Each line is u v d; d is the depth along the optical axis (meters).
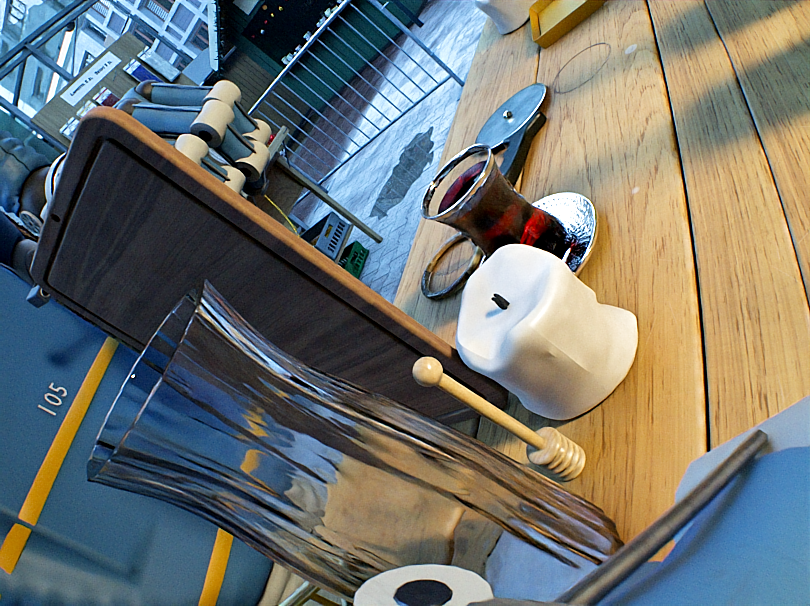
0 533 0.462
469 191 0.322
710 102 0.333
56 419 0.581
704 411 0.227
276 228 0.246
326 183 5.656
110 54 2.496
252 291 0.283
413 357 0.301
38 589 0.456
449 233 0.526
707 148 0.313
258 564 0.618
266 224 0.243
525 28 0.714
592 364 0.261
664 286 0.284
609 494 0.239
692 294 0.267
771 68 0.301
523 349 0.244
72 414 0.599
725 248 0.264
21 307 0.656
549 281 0.249
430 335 0.289
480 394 0.322
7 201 0.530
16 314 0.641
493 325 0.272
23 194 0.534
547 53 0.600
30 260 0.785
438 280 0.489
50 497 0.507
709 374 0.233
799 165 0.249
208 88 0.424
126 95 0.424
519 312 0.260
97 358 0.704
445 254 0.508
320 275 0.261
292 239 0.250
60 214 0.265
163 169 0.225
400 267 2.987
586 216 0.362
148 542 0.557
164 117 0.402
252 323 0.308
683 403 0.236
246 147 0.424
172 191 0.235
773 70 0.299
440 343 0.292
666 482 0.219
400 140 4.454
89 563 0.499
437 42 5.707
